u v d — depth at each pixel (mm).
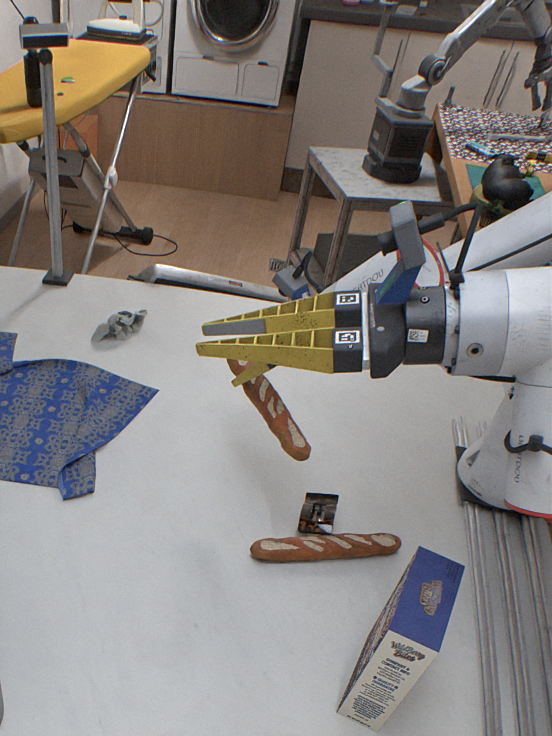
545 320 420
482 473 1030
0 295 1427
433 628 690
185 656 900
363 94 3097
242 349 511
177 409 1197
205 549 1007
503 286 427
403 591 718
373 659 738
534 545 1005
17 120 1822
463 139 2212
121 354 1295
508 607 936
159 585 967
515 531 1048
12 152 3105
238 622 933
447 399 1247
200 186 3581
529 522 1035
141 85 2515
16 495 1066
